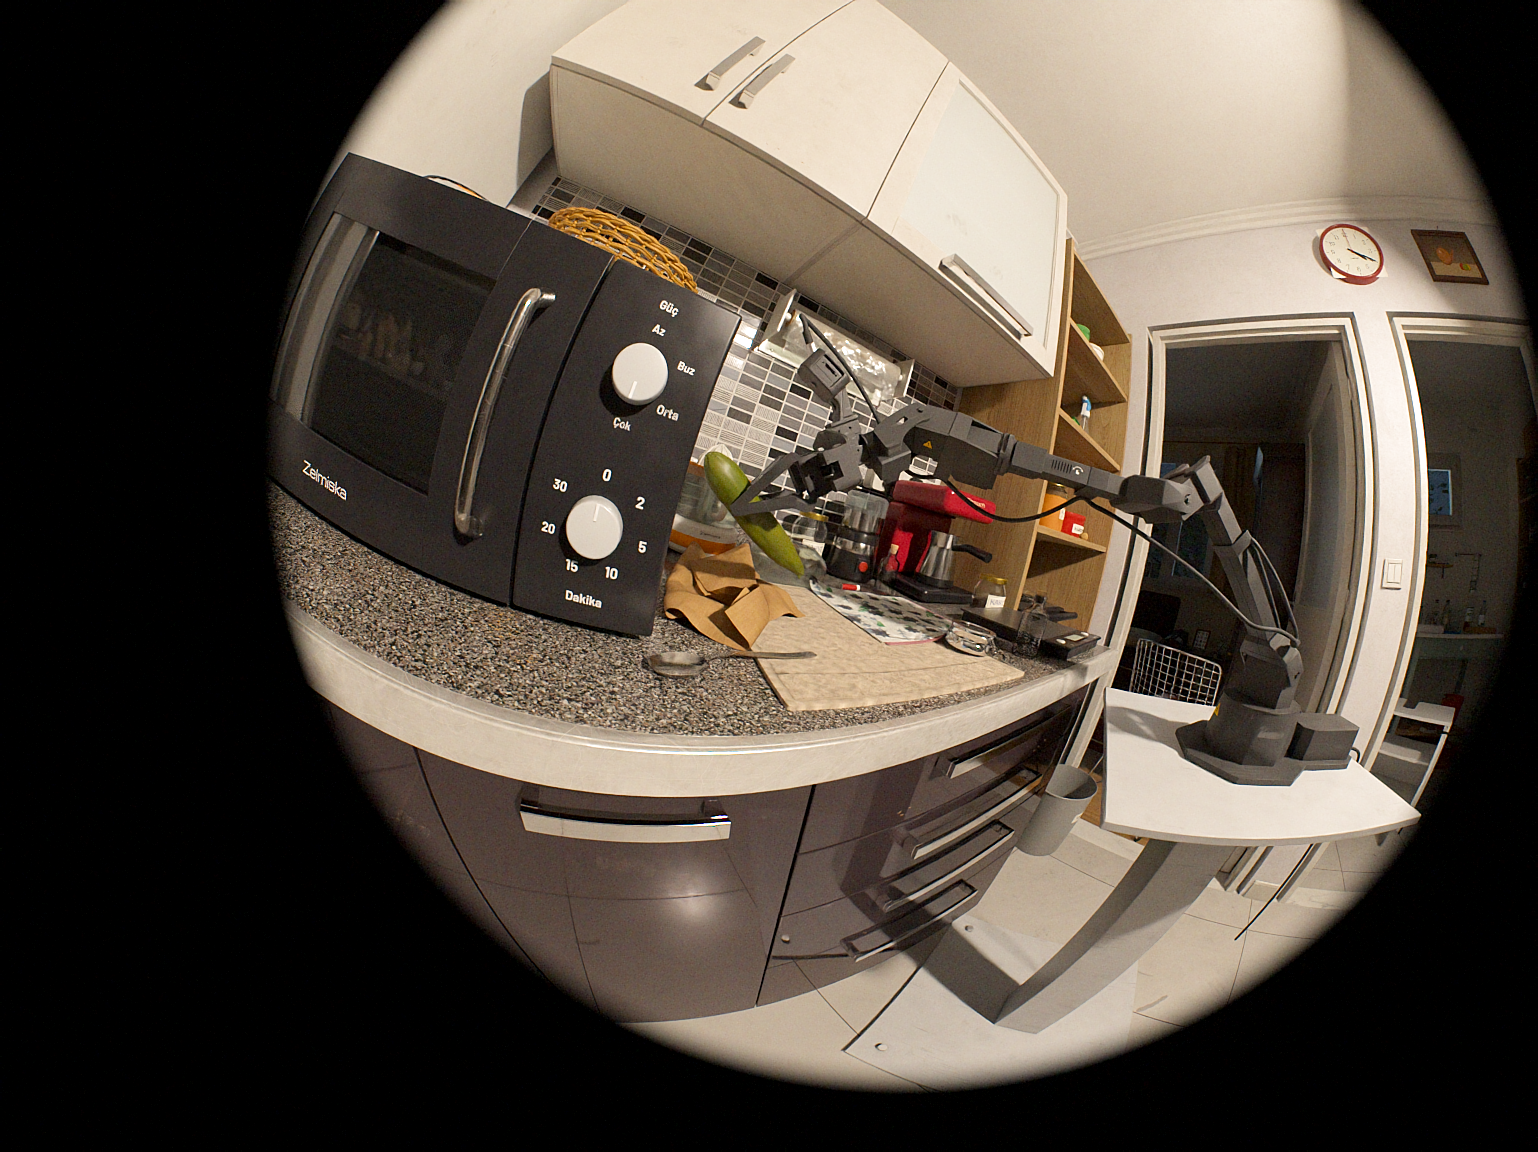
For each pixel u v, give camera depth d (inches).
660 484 8.83
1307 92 13.19
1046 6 22.19
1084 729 39.83
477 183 8.58
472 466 4.62
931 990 8.37
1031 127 42.70
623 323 7.91
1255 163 29.10
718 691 8.12
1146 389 50.50
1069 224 60.52
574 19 5.79
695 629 11.36
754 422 29.56
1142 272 54.71
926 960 12.08
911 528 33.76
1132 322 54.54
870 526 30.42
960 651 17.37
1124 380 52.03
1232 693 12.08
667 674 7.48
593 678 5.95
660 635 9.76
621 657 7.46
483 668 3.67
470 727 2.33
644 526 8.51
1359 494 22.88
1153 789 8.83
